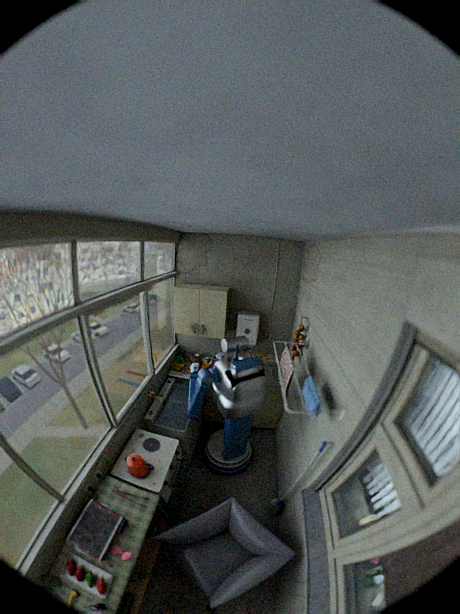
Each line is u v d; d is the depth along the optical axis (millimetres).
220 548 650
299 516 834
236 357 1575
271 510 1185
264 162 307
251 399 1413
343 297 1107
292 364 1335
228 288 2279
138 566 430
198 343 2650
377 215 472
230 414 1373
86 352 984
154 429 1595
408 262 524
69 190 370
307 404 1072
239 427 1560
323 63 58
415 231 466
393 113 81
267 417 2301
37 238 529
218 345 2622
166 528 972
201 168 356
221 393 1464
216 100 137
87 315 945
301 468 1169
